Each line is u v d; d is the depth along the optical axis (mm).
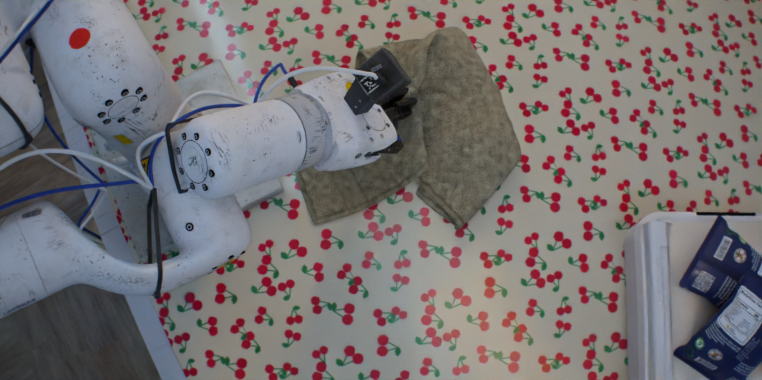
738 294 627
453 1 892
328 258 798
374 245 802
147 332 776
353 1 893
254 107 604
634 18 887
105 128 572
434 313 780
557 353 765
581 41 876
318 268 795
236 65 868
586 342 768
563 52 871
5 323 1565
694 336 673
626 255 784
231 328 775
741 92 857
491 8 889
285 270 794
